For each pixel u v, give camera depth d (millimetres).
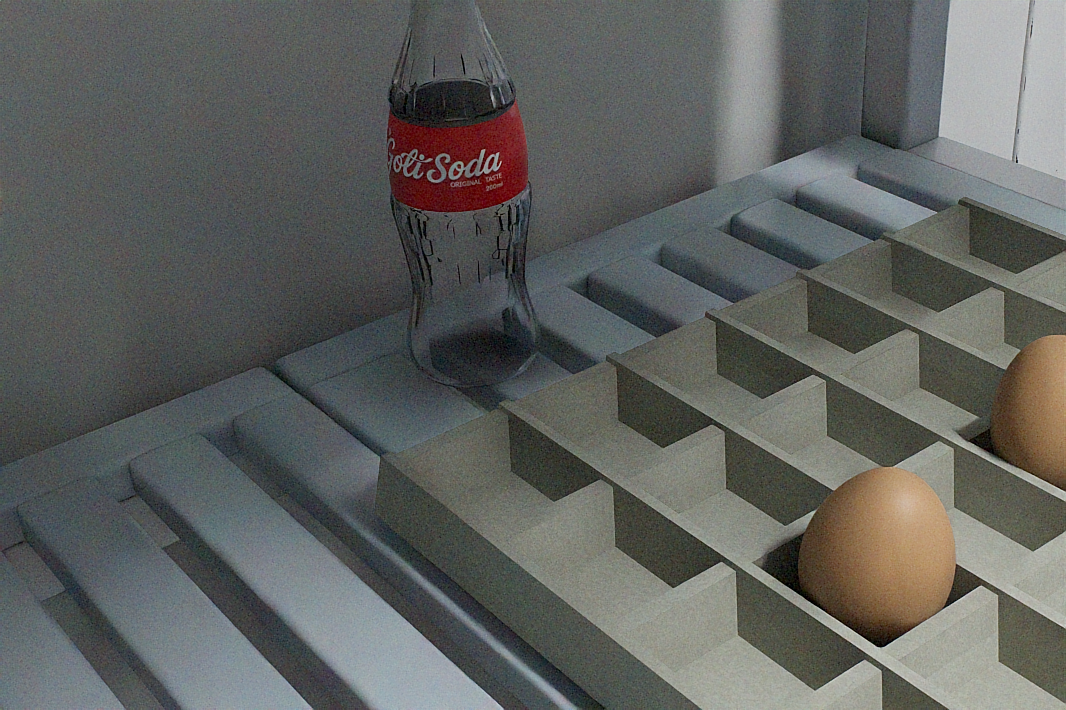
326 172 644
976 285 603
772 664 449
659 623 443
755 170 805
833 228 705
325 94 630
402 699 455
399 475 508
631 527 492
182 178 604
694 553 471
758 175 760
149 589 505
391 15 634
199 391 611
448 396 598
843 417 541
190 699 460
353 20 624
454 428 531
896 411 523
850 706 413
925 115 784
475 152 550
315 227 651
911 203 724
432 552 498
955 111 890
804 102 808
